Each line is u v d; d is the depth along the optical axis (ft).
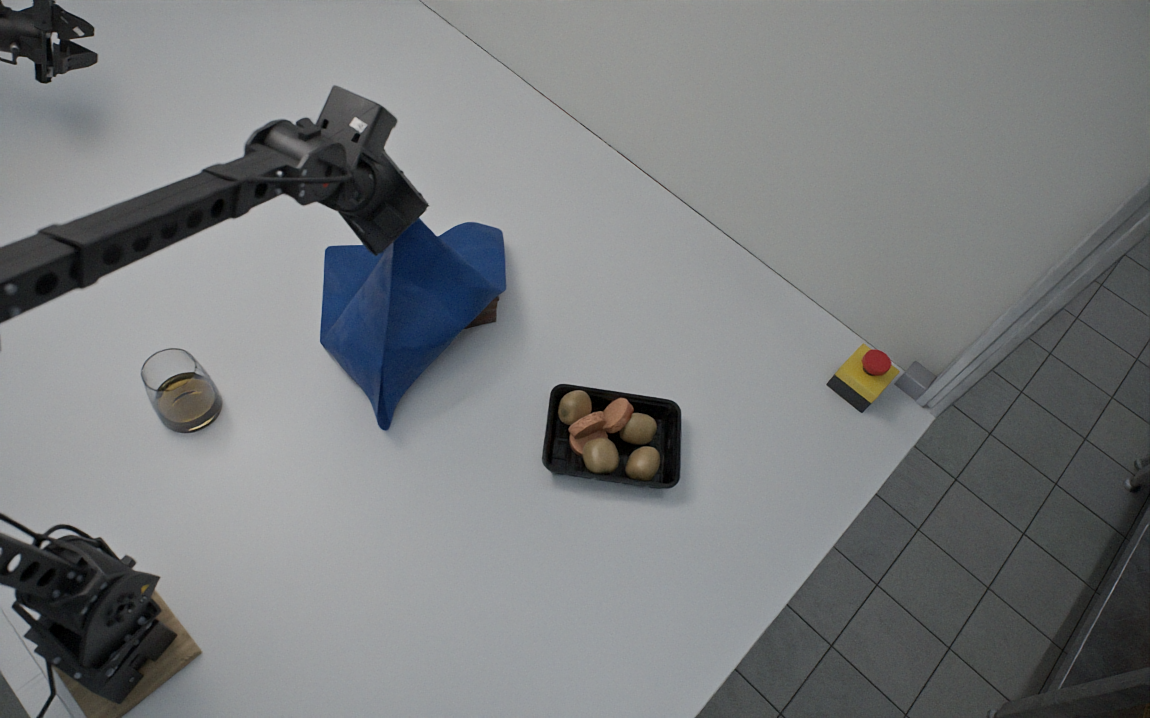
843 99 3.383
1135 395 7.361
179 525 3.116
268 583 3.040
